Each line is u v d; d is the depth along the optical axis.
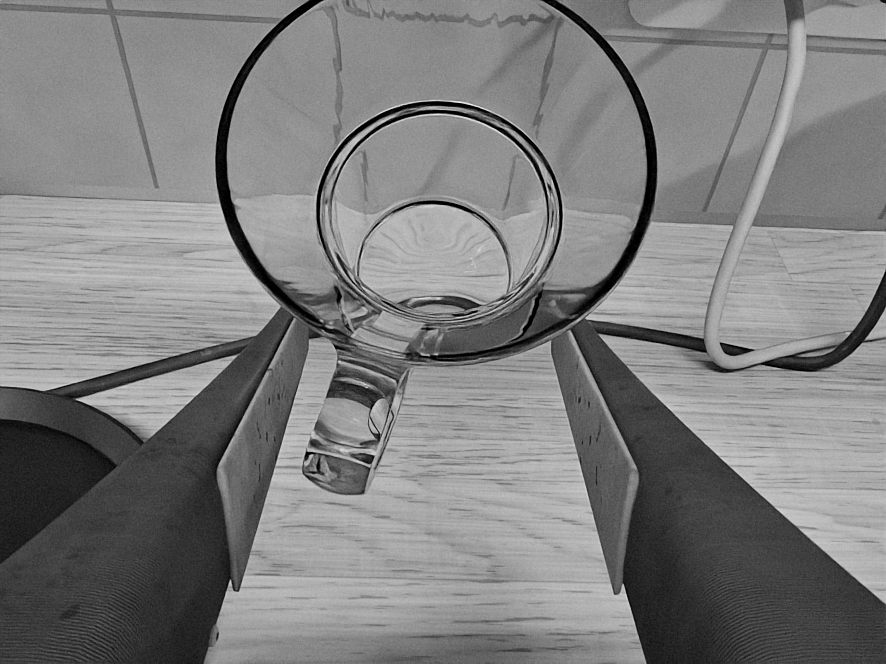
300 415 0.313
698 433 0.318
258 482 0.111
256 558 0.268
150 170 0.398
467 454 0.304
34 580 0.071
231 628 0.250
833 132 0.384
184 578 0.081
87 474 0.270
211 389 0.111
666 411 0.107
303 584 0.262
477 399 0.324
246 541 0.104
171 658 0.077
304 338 0.150
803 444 0.317
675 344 0.351
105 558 0.074
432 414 0.317
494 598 0.263
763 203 0.415
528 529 0.282
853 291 0.388
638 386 0.114
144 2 0.336
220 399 0.108
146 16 0.340
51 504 0.261
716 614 0.071
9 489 0.264
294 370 0.139
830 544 0.285
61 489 0.265
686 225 0.420
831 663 0.063
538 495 0.293
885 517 0.294
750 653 0.065
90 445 0.279
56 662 0.062
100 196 0.406
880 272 0.400
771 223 0.421
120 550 0.075
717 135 0.385
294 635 0.250
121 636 0.067
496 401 0.324
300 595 0.260
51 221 0.392
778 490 0.300
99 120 0.377
